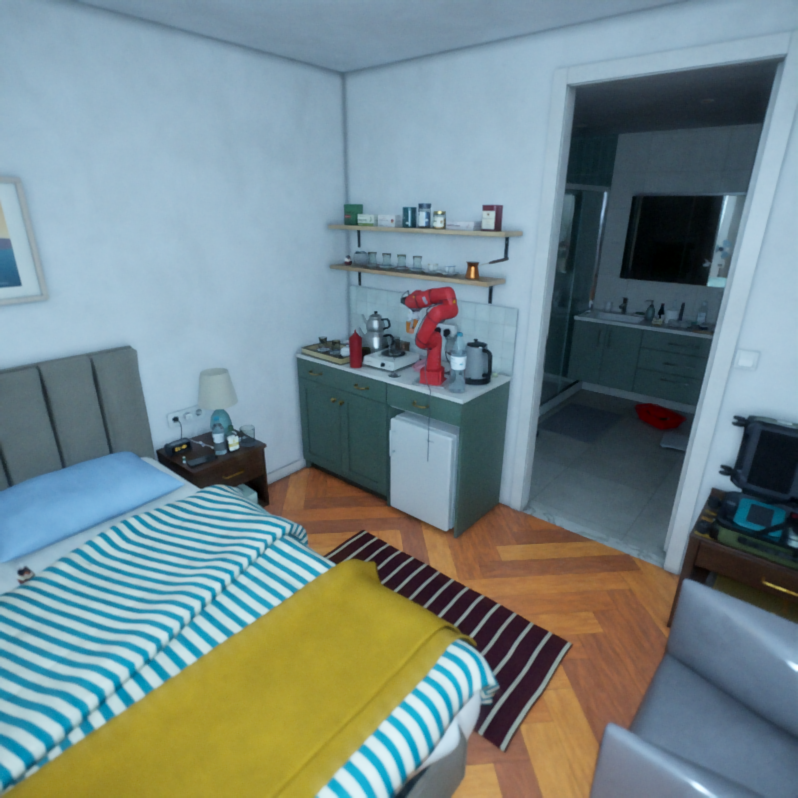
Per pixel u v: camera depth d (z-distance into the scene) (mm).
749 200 2200
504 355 3014
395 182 3191
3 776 1108
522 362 2964
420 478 3005
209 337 2937
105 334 2502
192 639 1523
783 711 1387
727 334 2258
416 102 2945
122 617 1560
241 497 2212
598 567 2758
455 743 1425
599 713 1963
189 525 2009
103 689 1308
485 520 3162
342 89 3240
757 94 2945
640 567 2761
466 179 2876
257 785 1117
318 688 1351
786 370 2168
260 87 2815
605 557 2837
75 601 1622
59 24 2085
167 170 2543
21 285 2182
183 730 1238
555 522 3147
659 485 3578
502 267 2881
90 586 1685
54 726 1214
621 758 1139
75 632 1505
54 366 2285
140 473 2256
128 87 2327
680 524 2619
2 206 2070
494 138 2707
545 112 2507
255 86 2791
